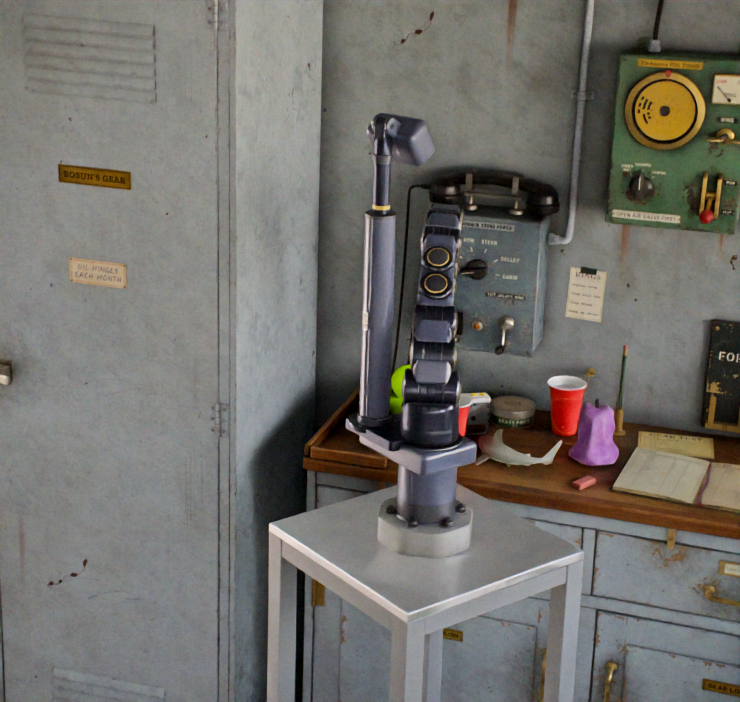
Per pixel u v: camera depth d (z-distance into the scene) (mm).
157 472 3037
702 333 3121
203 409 2959
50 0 2788
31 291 2994
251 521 3104
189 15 2715
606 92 3028
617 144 2943
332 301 3352
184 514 3048
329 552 2537
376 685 3121
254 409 3034
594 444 2978
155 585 3123
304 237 3194
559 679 2631
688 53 2933
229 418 2948
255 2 2768
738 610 2831
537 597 2950
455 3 3065
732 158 2886
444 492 2532
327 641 3129
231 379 2919
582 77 3012
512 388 3285
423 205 3218
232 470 2982
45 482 3126
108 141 2841
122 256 2908
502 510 2712
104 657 3219
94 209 2895
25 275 2987
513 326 3107
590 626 2934
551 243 3115
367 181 3239
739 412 3112
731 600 2791
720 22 2924
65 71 2822
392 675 2413
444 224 2614
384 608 2402
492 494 2891
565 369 3235
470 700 3063
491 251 3076
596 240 3127
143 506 3072
